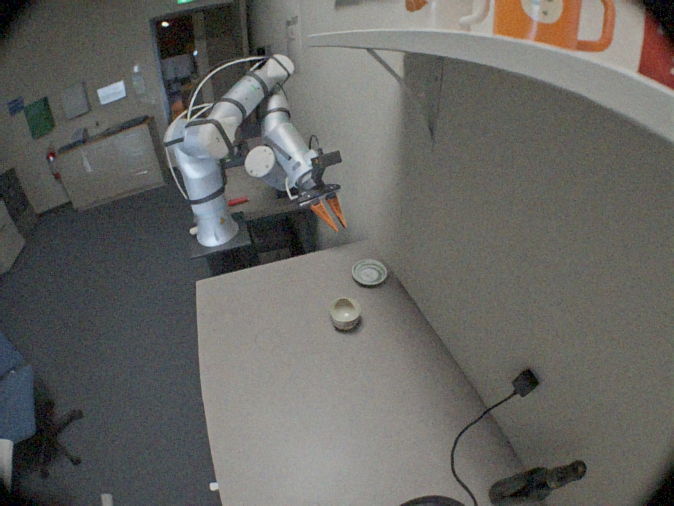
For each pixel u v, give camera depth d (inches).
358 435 19.08
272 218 56.39
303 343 25.40
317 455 17.94
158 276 81.75
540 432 14.26
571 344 11.97
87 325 65.78
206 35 151.99
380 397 21.39
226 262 40.61
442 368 23.03
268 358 24.19
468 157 17.02
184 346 63.53
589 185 9.61
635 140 6.75
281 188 38.95
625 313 8.67
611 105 3.13
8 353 32.04
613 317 9.34
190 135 28.03
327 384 22.38
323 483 16.34
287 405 20.95
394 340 25.46
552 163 11.28
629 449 7.49
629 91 2.66
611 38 4.76
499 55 5.08
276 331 26.37
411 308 28.19
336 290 30.21
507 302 16.60
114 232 101.20
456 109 16.57
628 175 7.56
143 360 59.55
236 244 38.14
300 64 45.26
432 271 24.67
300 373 23.14
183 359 60.80
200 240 38.36
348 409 20.71
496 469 15.86
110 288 77.36
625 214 8.13
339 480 16.50
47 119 88.89
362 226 38.07
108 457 40.09
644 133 6.24
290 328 26.64
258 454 17.83
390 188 28.30
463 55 6.10
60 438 39.77
